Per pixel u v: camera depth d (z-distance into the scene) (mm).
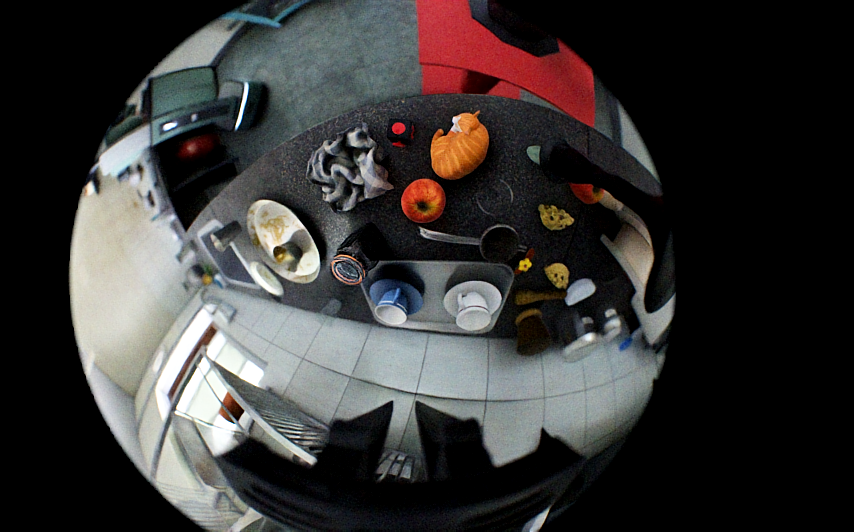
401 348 511
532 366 325
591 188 77
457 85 433
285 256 470
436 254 326
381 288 430
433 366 441
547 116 78
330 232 377
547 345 259
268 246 494
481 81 261
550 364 297
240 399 173
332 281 502
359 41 322
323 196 296
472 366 404
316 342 593
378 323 581
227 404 227
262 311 792
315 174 257
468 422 53
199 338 901
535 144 122
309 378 485
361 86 581
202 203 1209
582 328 186
